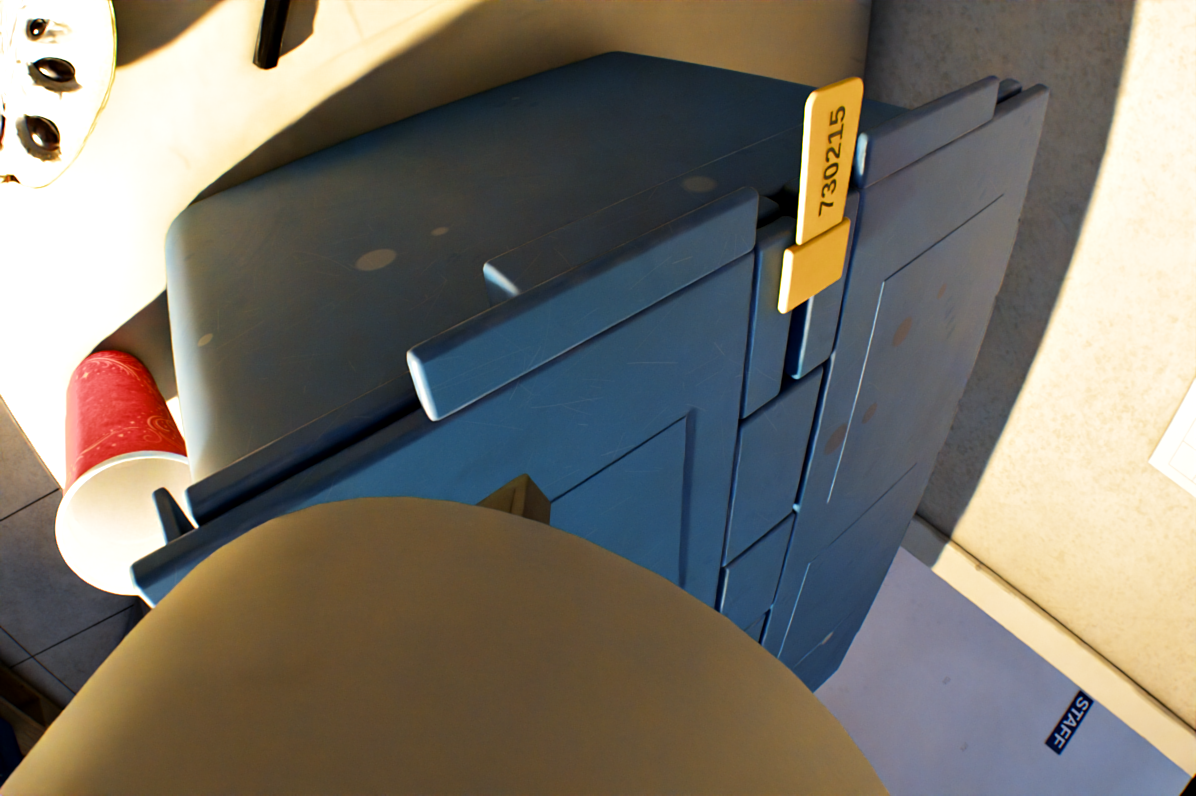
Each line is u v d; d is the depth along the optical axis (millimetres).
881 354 256
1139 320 479
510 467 153
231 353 199
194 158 304
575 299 139
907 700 1543
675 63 382
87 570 249
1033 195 525
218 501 119
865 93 624
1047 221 523
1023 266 561
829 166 167
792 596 350
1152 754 1248
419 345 125
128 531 288
